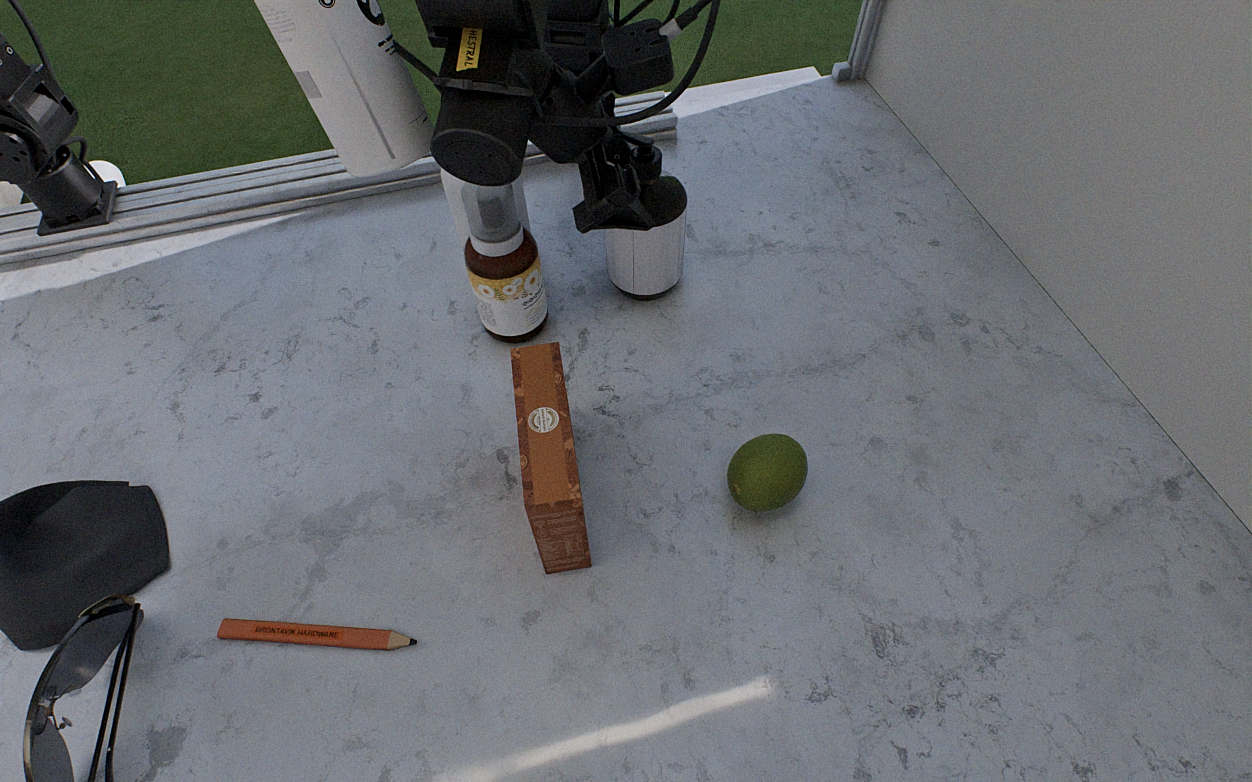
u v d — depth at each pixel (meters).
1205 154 0.528
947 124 0.800
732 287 0.725
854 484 0.593
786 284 0.726
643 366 0.668
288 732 0.490
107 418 0.644
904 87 0.860
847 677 0.505
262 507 0.590
